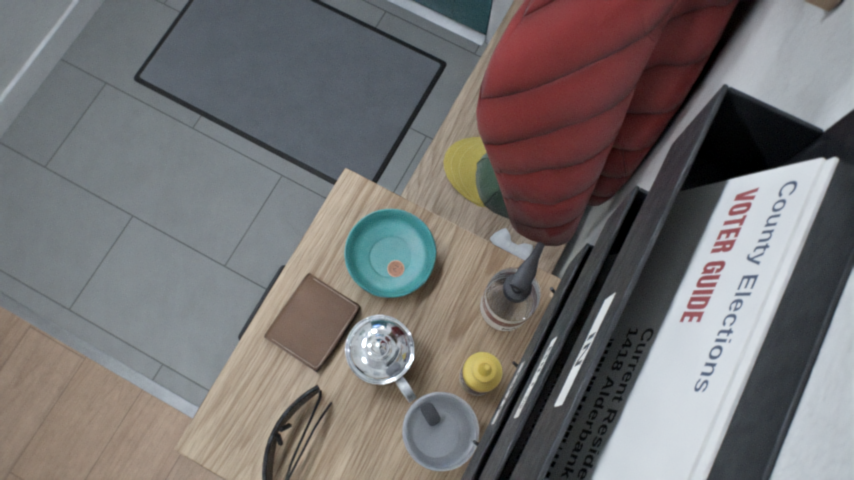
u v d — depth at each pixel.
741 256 0.328
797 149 0.371
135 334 1.962
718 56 0.873
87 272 2.008
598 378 0.373
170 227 2.044
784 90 0.480
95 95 2.153
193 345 1.955
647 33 0.735
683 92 0.882
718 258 0.342
